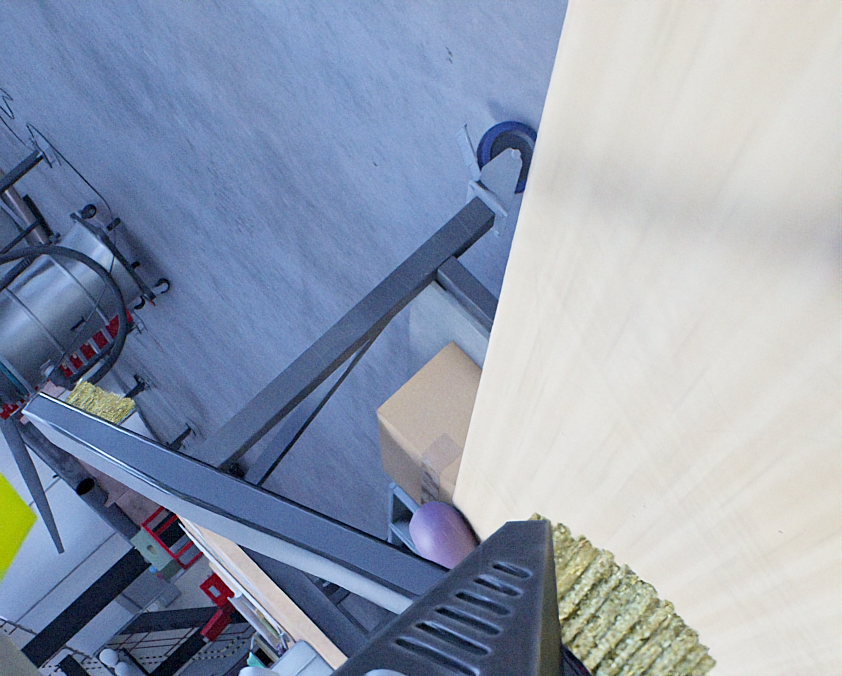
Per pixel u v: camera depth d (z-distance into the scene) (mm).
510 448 379
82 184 6207
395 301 2176
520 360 314
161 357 9057
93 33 3985
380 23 2380
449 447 2338
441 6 2154
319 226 3663
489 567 162
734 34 160
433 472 2372
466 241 2198
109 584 10554
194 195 4569
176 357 8406
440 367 2366
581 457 334
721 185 187
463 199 2703
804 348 204
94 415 255
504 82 2183
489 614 152
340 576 196
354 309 2171
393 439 2428
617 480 325
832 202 170
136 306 7440
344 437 5866
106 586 10551
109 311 6280
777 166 173
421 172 2770
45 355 6173
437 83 2384
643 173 202
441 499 2502
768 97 164
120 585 10557
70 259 6114
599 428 306
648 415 276
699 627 367
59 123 5502
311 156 3256
